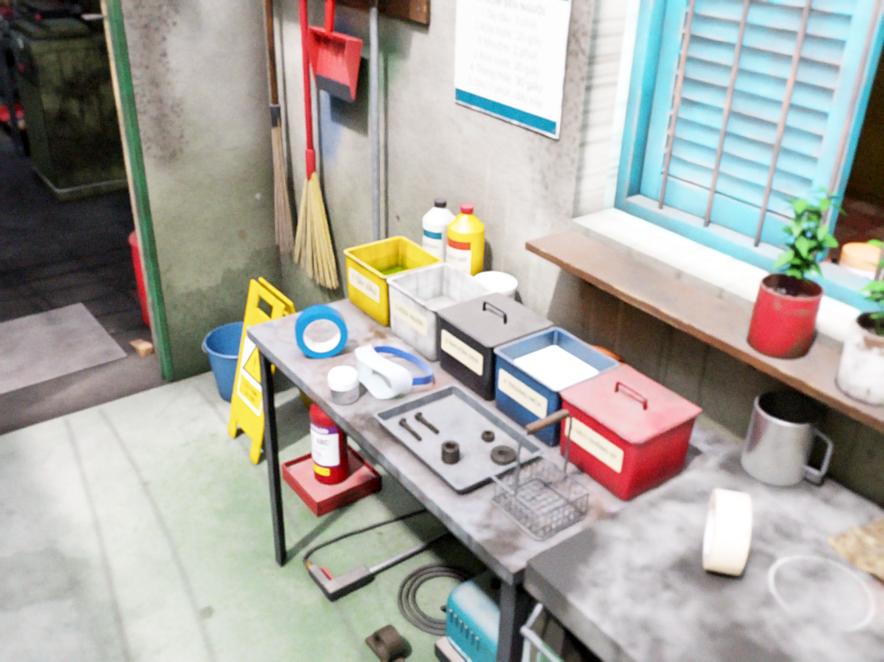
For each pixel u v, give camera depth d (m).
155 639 2.195
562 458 1.666
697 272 1.711
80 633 2.205
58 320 3.636
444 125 2.233
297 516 2.615
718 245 1.795
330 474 2.666
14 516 2.581
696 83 1.806
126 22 2.637
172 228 2.995
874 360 1.311
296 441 2.946
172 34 2.732
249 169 3.078
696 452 1.694
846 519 1.457
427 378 1.846
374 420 1.760
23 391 3.168
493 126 2.075
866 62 1.468
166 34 2.721
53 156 4.750
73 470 2.777
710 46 1.750
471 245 2.122
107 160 4.932
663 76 1.846
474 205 2.220
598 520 1.512
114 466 2.801
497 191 2.129
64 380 3.241
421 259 2.188
